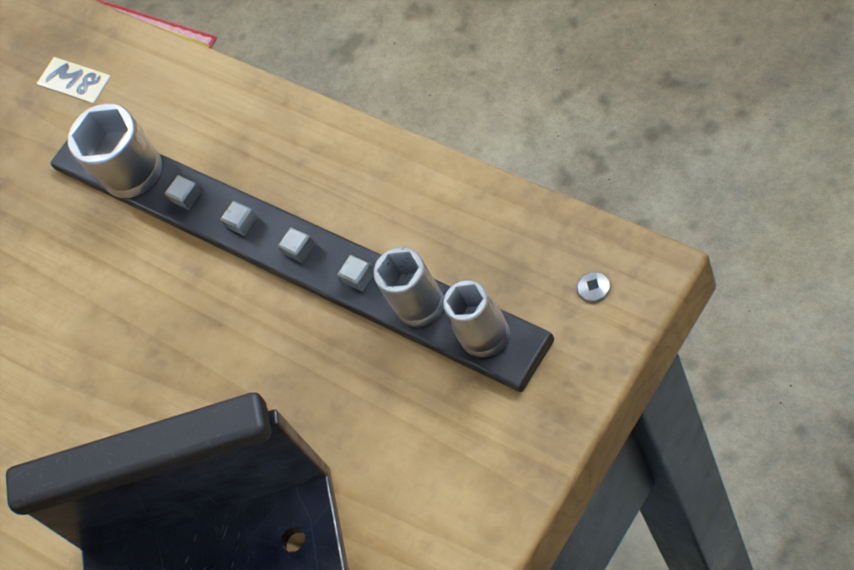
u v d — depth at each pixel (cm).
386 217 62.7
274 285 62.7
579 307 58.8
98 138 65.2
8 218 67.5
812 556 137.5
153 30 70.0
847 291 147.2
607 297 58.7
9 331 64.9
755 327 147.9
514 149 163.1
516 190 61.7
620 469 67.4
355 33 175.0
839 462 140.4
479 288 56.1
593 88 163.9
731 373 146.5
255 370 61.2
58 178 67.8
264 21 179.0
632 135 160.3
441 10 173.3
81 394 62.7
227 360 61.7
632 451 67.8
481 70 168.5
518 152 162.9
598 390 57.2
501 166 162.6
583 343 58.2
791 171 154.0
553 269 59.8
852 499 138.7
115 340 63.4
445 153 63.3
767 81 159.0
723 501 78.9
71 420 62.3
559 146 161.9
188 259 64.3
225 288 63.2
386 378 59.6
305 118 65.9
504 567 55.2
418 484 57.4
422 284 57.3
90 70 69.8
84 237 66.1
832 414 142.5
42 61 70.8
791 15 161.7
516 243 60.7
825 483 139.9
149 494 56.1
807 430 142.4
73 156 67.3
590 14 168.1
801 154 154.5
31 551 60.2
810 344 145.8
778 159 154.9
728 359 147.2
